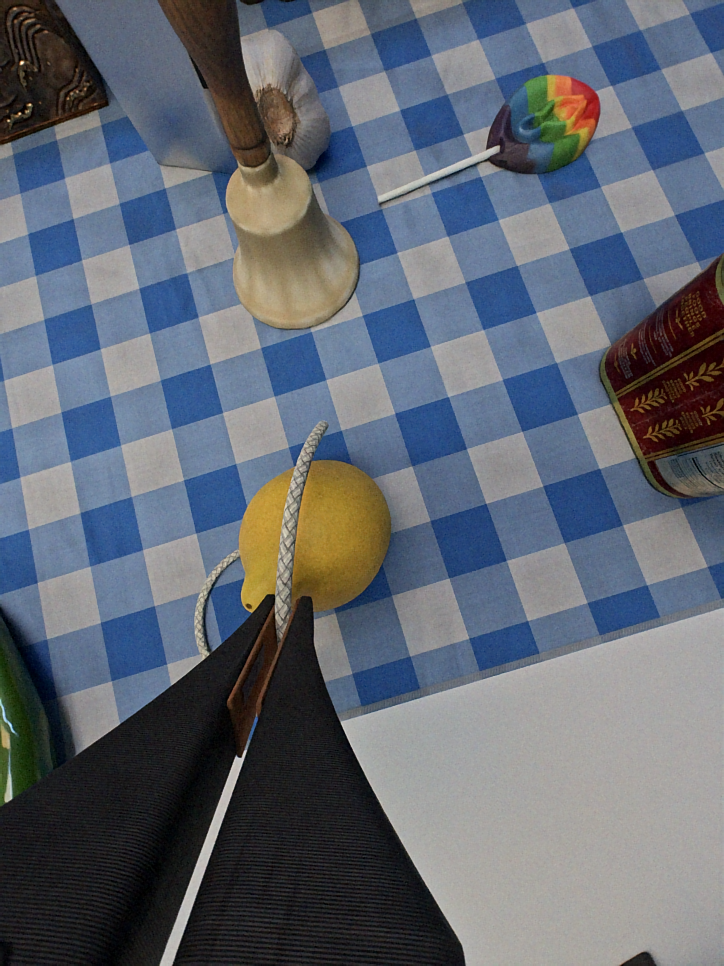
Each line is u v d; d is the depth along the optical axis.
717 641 0.183
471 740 0.184
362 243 0.223
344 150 0.232
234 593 0.200
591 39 0.231
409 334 0.213
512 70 0.232
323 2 0.248
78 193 0.240
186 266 0.228
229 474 0.209
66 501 0.213
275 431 0.210
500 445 0.201
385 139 0.231
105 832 0.051
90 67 0.237
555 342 0.207
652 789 0.176
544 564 0.192
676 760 0.177
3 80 0.221
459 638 0.189
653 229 0.212
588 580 0.189
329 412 0.210
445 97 0.232
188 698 0.072
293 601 0.123
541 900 0.173
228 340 0.220
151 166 0.239
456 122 0.229
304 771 0.059
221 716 0.071
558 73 0.230
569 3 0.236
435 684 0.187
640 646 0.184
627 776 0.177
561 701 0.183
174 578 0.203
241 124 0.136
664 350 0.157
